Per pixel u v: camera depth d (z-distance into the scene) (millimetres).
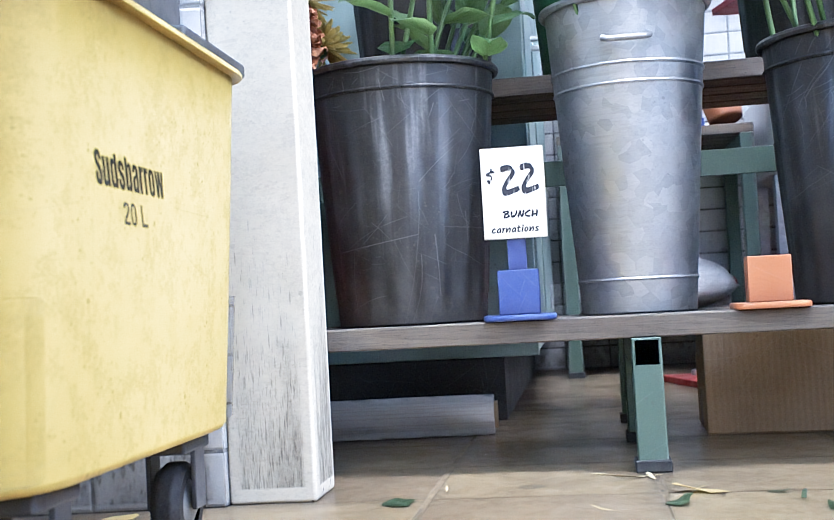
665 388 2141
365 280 1243
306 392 1098
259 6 1110
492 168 1205
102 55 699
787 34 1208
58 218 643
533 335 1185
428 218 1230
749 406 1437
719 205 2807
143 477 1105
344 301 1273
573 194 1265
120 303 722
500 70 1733
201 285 875
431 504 1048
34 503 647
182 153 835
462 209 1247
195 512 920
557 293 2850
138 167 750
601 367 2831
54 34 640
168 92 808
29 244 627
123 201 728
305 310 1100
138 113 753
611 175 1224
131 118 742
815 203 1206
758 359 1437
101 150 695
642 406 1168
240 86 1111
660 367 1166
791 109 1221
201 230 875
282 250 1103
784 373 1432
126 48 735
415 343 1200
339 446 1519
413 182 1225
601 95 1223
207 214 889
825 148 1193
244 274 1107
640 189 1218
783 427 1431
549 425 1631
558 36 1256
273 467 1099
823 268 1207
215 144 910
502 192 1205
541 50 1527
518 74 1730
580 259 1268
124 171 730
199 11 1106
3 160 618
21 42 623
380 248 1234
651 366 1167
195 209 862
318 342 1135
